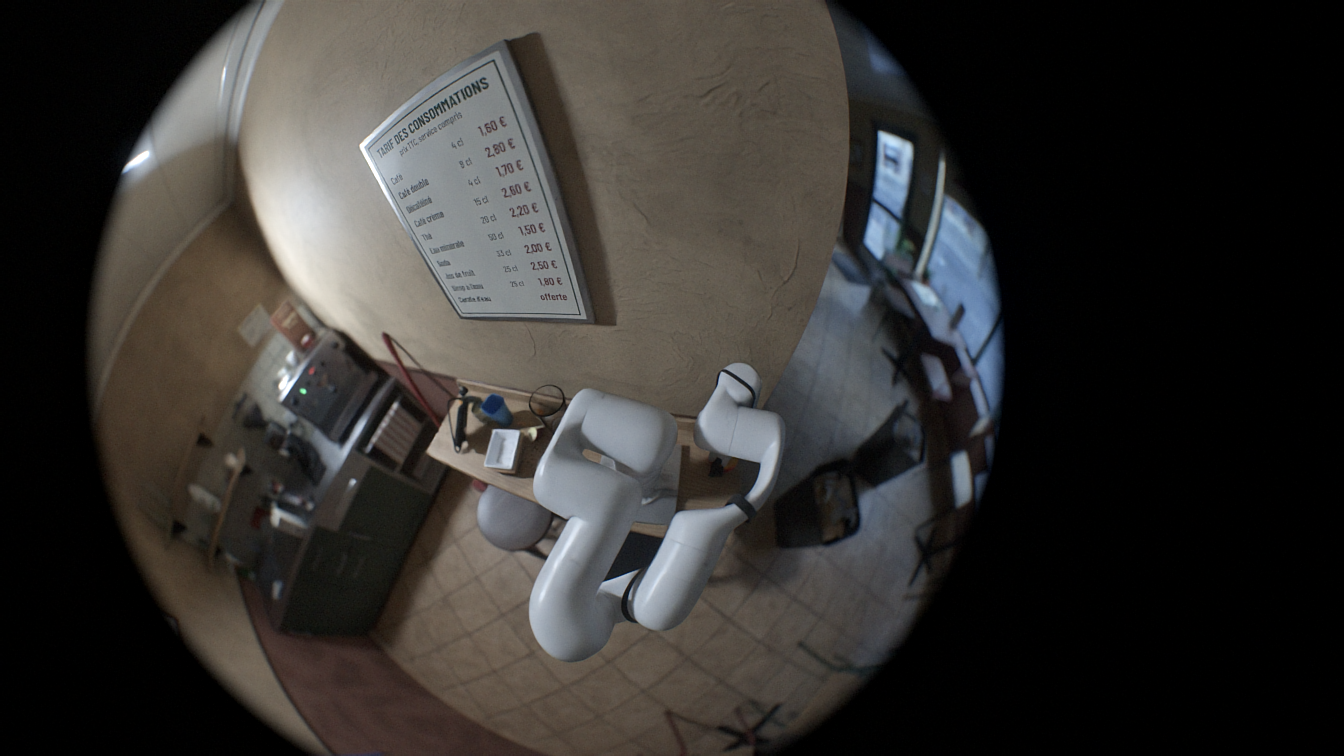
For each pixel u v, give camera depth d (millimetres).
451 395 1125
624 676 633
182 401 428
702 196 232
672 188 242
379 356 1166
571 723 432
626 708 456
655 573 232
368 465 1181
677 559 225
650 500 503
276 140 281
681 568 214
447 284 513
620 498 292
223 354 707
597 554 262
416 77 194
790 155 138
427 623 1042
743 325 335
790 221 193
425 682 671
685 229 274
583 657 170
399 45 146
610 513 284
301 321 1035
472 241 401
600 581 254
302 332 1039
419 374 1088
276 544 723
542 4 100
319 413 1117
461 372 876
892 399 796
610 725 377
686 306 361
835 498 551
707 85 131
